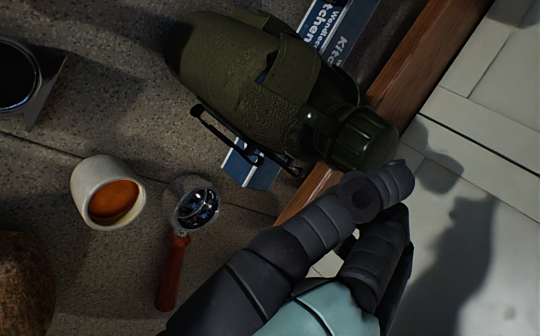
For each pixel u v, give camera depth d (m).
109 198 0.348
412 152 0.569
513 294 0.456
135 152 0.393
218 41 0.277
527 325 0.439
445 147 0.543
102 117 0.350
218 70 0.262
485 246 0.488
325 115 0.239
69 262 0.409
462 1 0.504
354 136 0.250
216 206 0.467
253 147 0.297
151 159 0.410
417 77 0.531
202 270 0.573
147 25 0.332
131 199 0.365
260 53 0.247
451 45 0.547
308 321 0.112
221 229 0.551
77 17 0.292
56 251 0.391
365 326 0.117
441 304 0.498
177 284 0.500
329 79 0.291
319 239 0.130
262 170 0.462
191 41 0.299
